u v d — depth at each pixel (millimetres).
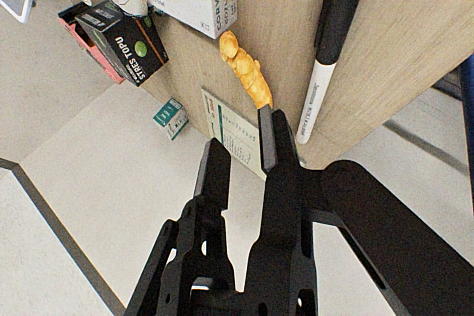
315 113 138
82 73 424
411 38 79
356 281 325
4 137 347
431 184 423
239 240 347
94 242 329
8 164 371
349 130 141
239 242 345
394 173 431
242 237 350
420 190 414
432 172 438
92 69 440
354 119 131
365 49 95
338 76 116
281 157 60
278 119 72
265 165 58
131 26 190
